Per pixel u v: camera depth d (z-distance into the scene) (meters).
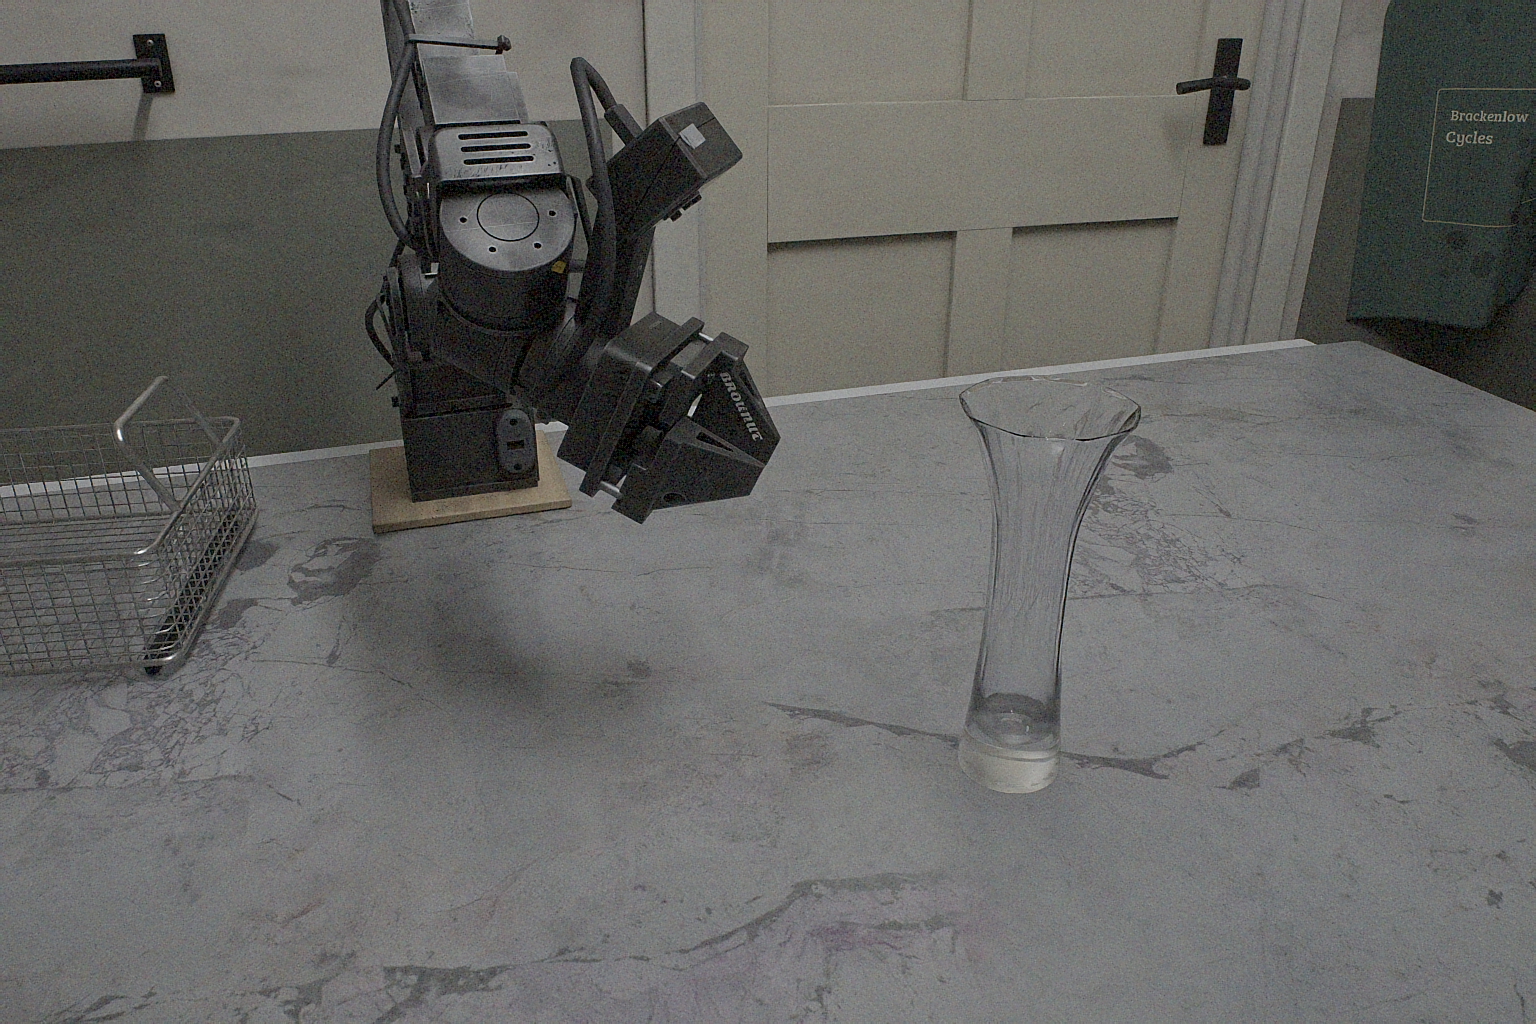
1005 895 0.512
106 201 1.241
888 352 1.702
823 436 0.999
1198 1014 0.453
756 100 1.472
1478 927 0.492
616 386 0.513
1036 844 0.542
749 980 0.469
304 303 1.352
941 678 0.667
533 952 0.482
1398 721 0.629
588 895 0.512
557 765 0.594
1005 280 1.695
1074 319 1.776
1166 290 1.793
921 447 0.978
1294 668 0.676
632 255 0.514
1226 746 0.609
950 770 0.592
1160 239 1.763
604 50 1.336
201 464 0.947
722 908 0.505
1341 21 1.616
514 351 0.530
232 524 0.771
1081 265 1.740
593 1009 0.455
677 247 1.449
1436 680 0.664
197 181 1.261
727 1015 0.453
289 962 0.474
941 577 0.775
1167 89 1.658
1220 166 1.724
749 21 1.428
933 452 0.968
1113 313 1.794
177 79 1.215
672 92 1.367
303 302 1.351
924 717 0.633
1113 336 1.812
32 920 0.492
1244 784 0.581
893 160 1.563
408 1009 0.454
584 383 0.530
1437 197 1.739
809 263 1.604
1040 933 0.492
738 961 0.478
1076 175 1.657
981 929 0.494
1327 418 1.045
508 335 0.514
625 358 0.509
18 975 0.464
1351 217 1.766
